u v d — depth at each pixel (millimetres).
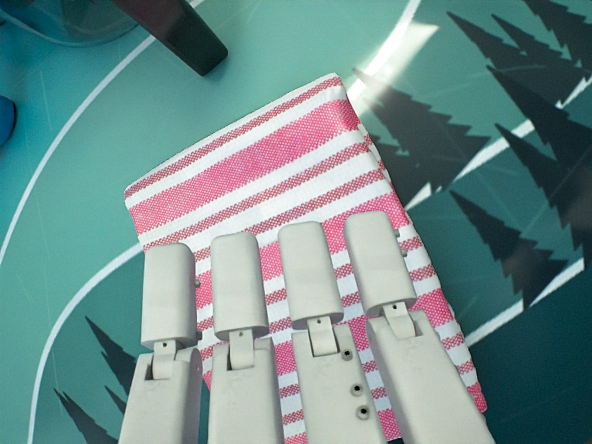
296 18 219
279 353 214
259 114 207
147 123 244
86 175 257
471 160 197
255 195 214
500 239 194
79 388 264
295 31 219
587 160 181
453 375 66
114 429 257
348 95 213
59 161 264
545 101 186
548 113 186
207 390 237
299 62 219
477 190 197
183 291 89
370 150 192
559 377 185
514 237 192
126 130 248
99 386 259
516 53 189
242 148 210
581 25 178
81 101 258
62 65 264
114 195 251
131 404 67
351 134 189
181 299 87
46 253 269
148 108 244
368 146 202
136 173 246
